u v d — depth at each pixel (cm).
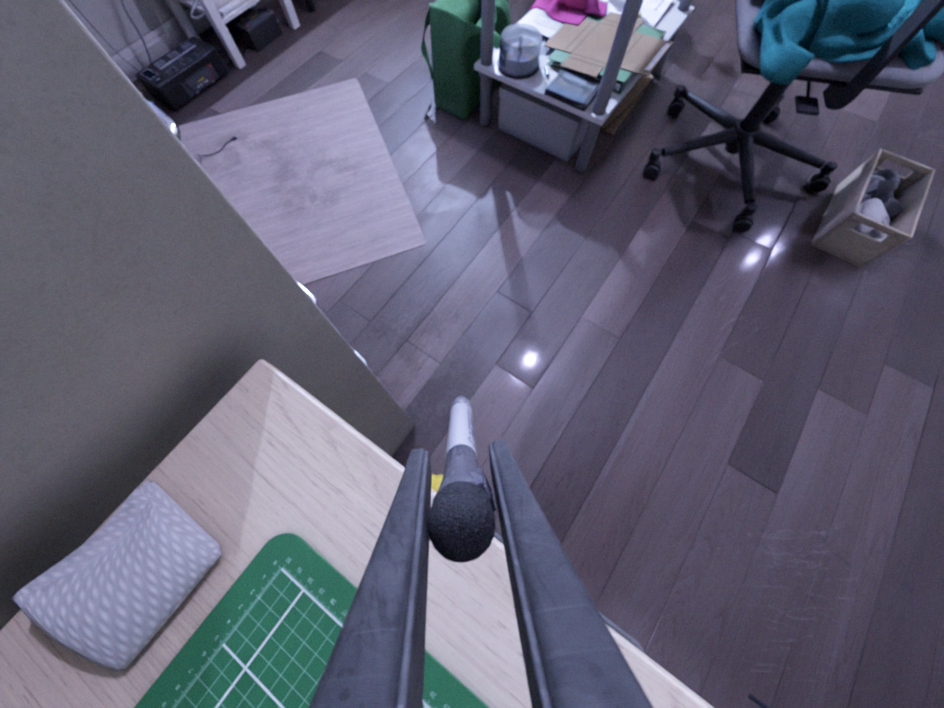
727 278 117.2
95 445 26.1
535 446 99.5
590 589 87.4
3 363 19.3
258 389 29.7
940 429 99.2
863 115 142.1
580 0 127.4
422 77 154.6
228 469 27.5
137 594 22.5
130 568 22.8
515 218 127.2
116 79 17.1
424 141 141.2
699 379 105.4
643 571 88.6
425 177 134.6
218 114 148.6
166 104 148.0
